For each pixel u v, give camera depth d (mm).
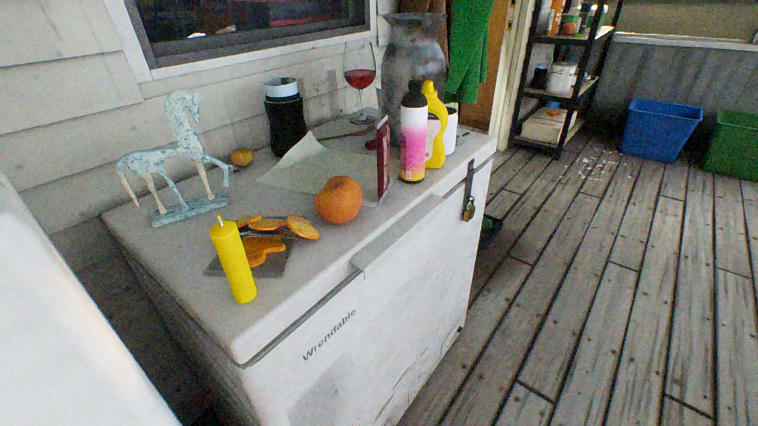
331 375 644
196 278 520
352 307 622
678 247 1809
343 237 595
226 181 681
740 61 2399
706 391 1190
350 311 621
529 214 2087
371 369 785
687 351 1316
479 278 1654
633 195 2238
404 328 864
